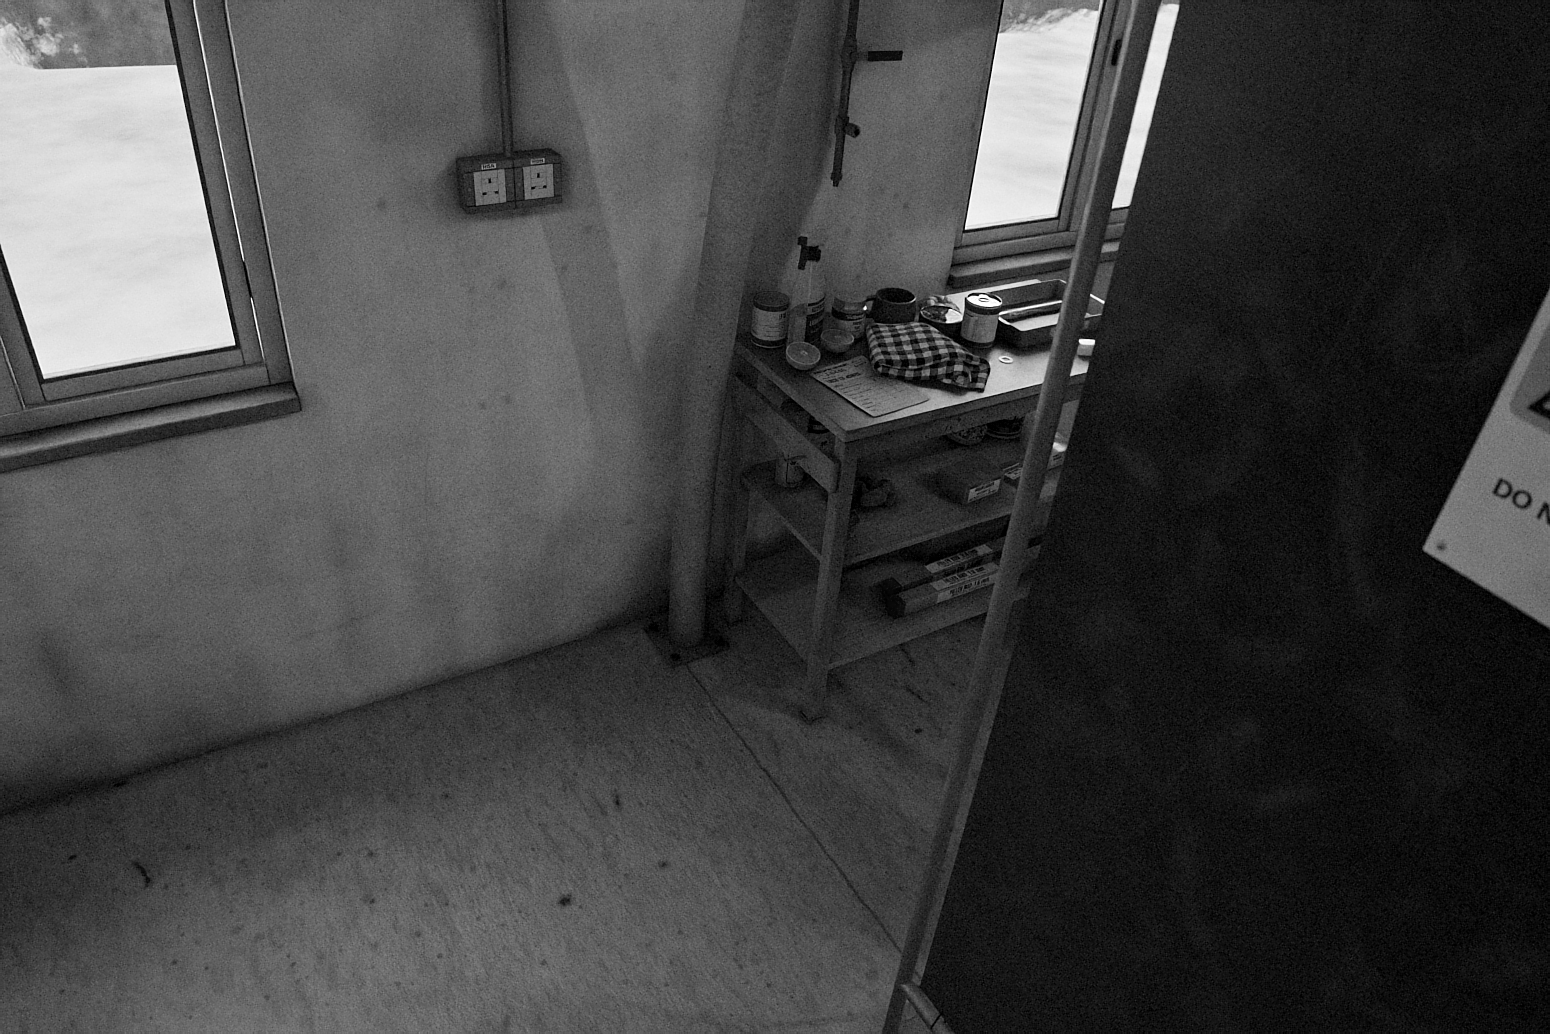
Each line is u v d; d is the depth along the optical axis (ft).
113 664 6.614
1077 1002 4.232
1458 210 2.275
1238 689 3.159
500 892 6.607
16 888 6.316
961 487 7.838
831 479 6.757
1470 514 2.386
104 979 5.893
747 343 7.395
